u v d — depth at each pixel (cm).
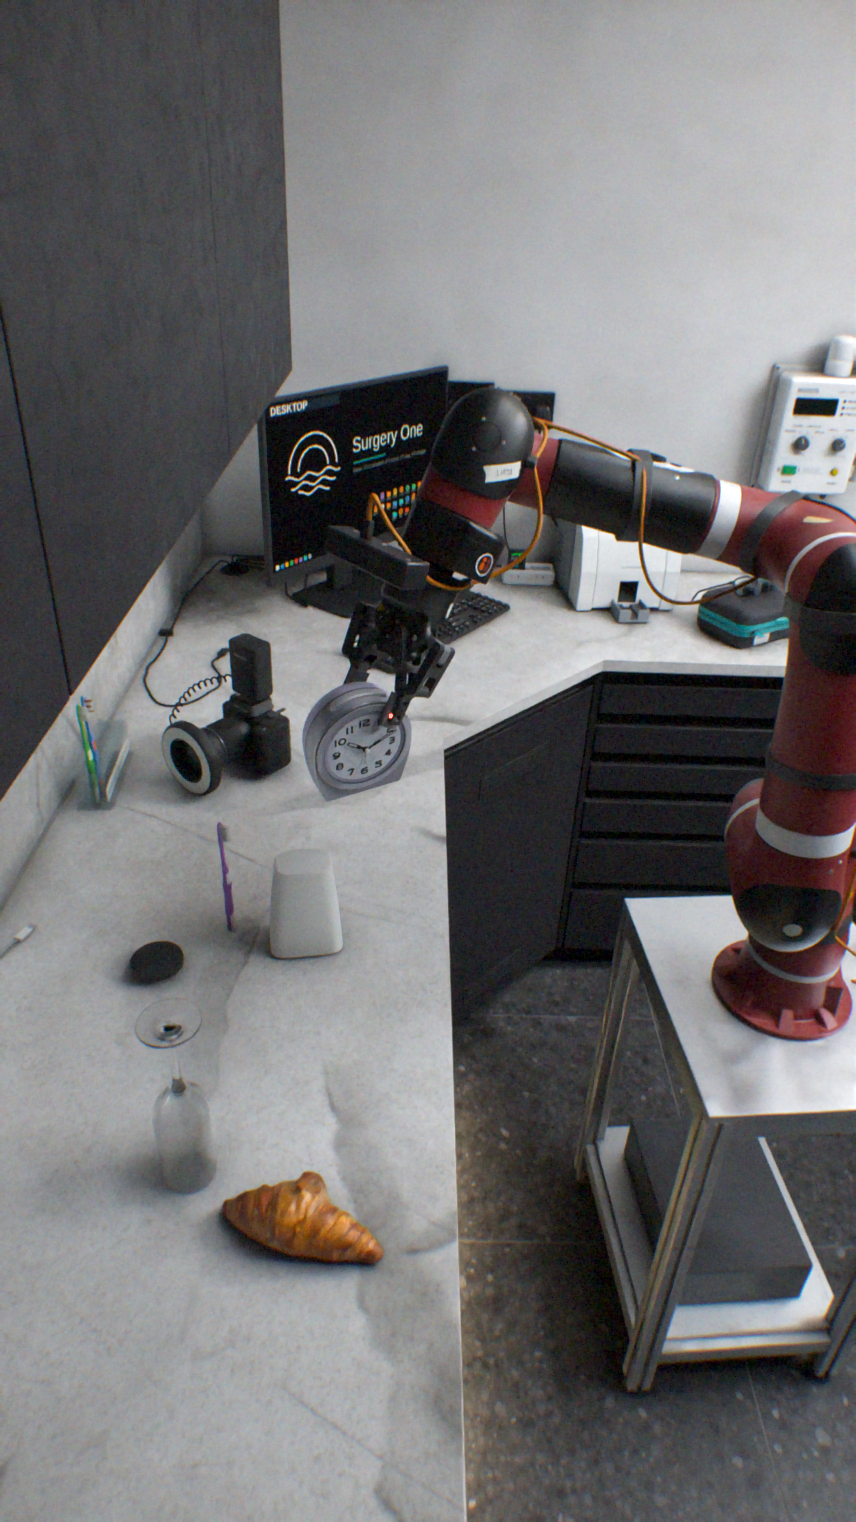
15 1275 86.5
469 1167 204.3
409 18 188.8
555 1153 208.0
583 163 201.9
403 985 119.2
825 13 188.8
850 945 157.1
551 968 256.6
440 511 92.6
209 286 87.6
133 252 64.4
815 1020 141.3
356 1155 98.4
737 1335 163.3
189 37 77.6
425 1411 78.3
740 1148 182.1
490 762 190.2
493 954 224.4
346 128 198.4
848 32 190.4
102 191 57.8
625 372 224.0
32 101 47.2
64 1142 98.3
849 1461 159.8
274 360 128.0
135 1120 100.9
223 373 95.0
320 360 222.2
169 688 183.6
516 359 222.3
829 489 229.7
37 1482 73.1
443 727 175.0
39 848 139.8
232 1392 79.0
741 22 189.5
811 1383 170.0
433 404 220.7
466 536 91.0
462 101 196.0
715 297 215.6
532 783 205.6
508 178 203.2
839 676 96.4
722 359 222.6
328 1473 74.3
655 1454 159.6
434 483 92.7
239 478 236.5
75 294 53.9
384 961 122.6
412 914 130.6
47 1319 83.3
